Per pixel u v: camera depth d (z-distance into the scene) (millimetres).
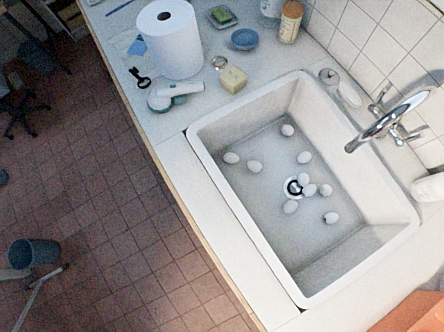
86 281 1406
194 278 1402
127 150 1641
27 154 1671
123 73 754
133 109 714
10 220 1529
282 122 947
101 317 1340
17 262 1234
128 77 748
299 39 766
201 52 695
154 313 1345
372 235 681
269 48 757
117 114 1724
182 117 699
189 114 700
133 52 770
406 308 493
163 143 679
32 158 1659
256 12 807
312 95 713
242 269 582
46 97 1808
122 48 785
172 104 712
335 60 739
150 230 1489
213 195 635
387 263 566
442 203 601
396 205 612
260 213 857
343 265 610
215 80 729
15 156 1671
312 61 739
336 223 836
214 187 641
